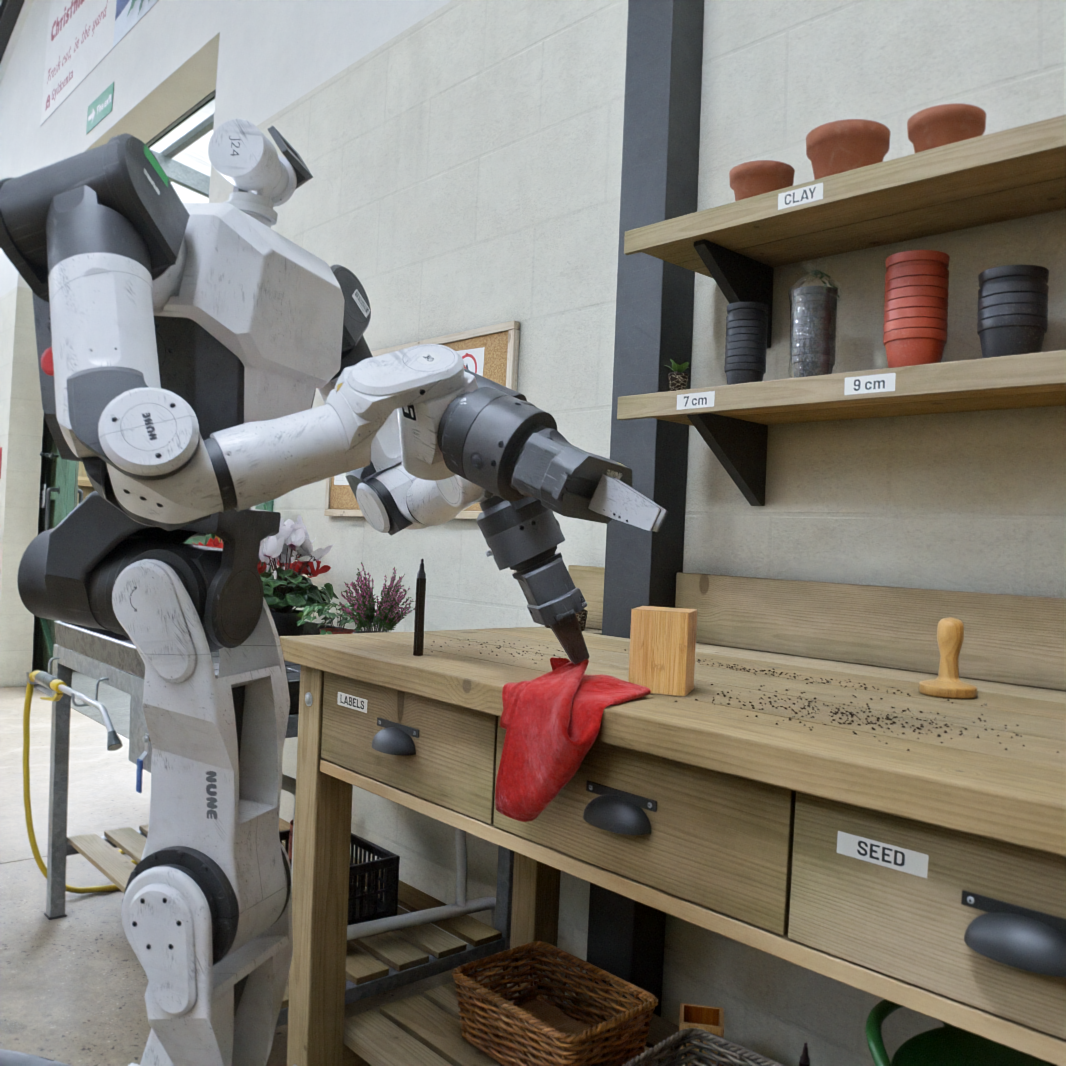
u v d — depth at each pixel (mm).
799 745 866
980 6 1449
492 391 862
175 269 949
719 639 1732
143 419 761
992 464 1421
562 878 2066
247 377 1010
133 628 1024
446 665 1309
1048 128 1122
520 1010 1445
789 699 1131
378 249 2704
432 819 2419
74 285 809
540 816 1136
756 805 913
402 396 845
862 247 1577
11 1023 1907
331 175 2921
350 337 1257
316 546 2898
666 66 1797
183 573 1043
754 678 1312
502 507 1092
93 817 3317
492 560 2280
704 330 1835
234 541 1059
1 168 6234
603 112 2057
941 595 1430
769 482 1714
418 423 881
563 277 2133
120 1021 1949
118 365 792
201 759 1036
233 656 1165
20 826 3167
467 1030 1561
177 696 1018
